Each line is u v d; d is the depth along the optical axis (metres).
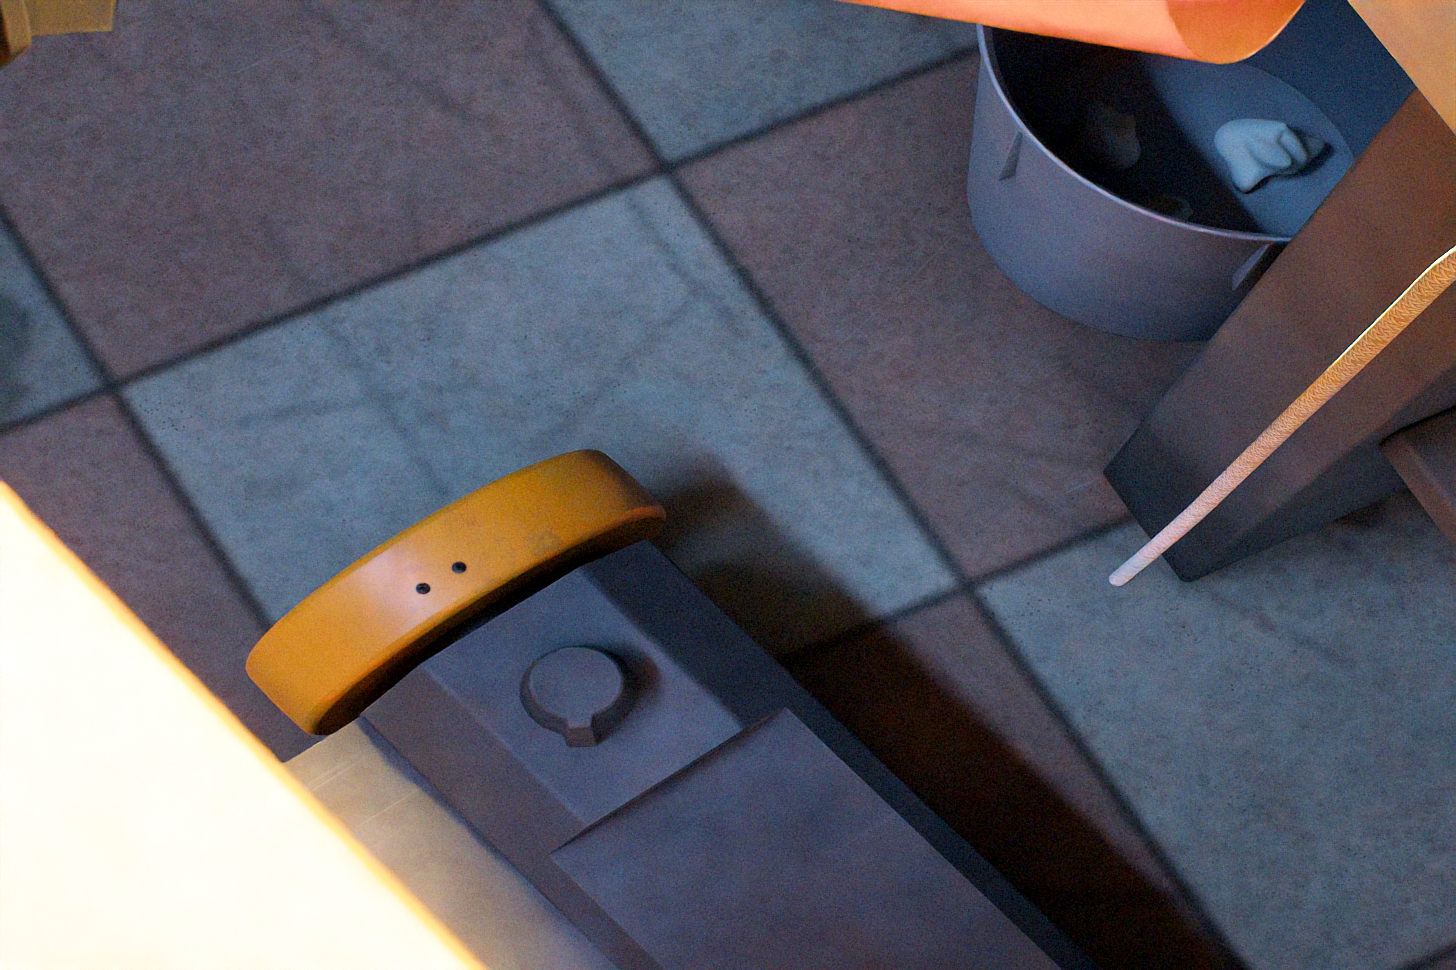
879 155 1.509
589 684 1.185
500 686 1.222
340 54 1.521
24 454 1.463
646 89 1.517
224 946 0.072
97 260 1.490
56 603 0.079
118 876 0.072
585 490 1.288
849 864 1.225
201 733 0.078
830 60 1.522
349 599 1.253
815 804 1.231
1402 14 0.723
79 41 1.522
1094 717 1.434
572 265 1.492
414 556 1.249
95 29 0.371
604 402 1.473
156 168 1.503
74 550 1.451
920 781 1.425
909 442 1.469
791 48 1.524
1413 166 0.881
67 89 1.514
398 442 1.467
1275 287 1.062
